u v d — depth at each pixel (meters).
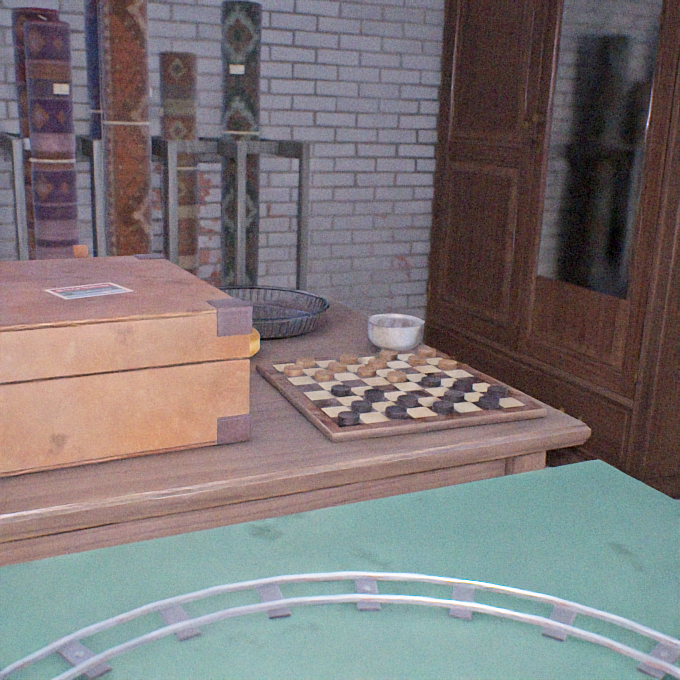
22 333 0.856
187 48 2.971
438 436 1.038
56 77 2.458
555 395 2.860
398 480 1.052
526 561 0.796
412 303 3.622
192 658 0.640
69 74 2.492
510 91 2.946
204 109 3.047
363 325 1.555
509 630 0.689
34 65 2.443
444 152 3.342
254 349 1.322
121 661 0.633
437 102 3.437
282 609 0.700
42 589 0.722
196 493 0.881
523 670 0.640
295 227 3.307
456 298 3.357
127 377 0.917
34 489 0.860
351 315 1.627
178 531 0.940
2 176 2.821
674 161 2.347
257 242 3.088
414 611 0.710
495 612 0.703
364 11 3.210
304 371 1.233
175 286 1.052
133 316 0.905
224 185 3.012
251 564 0.773
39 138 2.497
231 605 0.709
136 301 0.966
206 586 0.735
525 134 2.891
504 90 2.975
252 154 2.977
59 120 2.492
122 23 2.494
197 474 0.908
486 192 3.118
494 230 3.093
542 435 1.067
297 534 0.830
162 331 0.922
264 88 3.122
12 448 0.879
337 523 0.855
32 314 0.892
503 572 0.775
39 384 0.876
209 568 0.764
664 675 0.640
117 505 0.847
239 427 0.992
